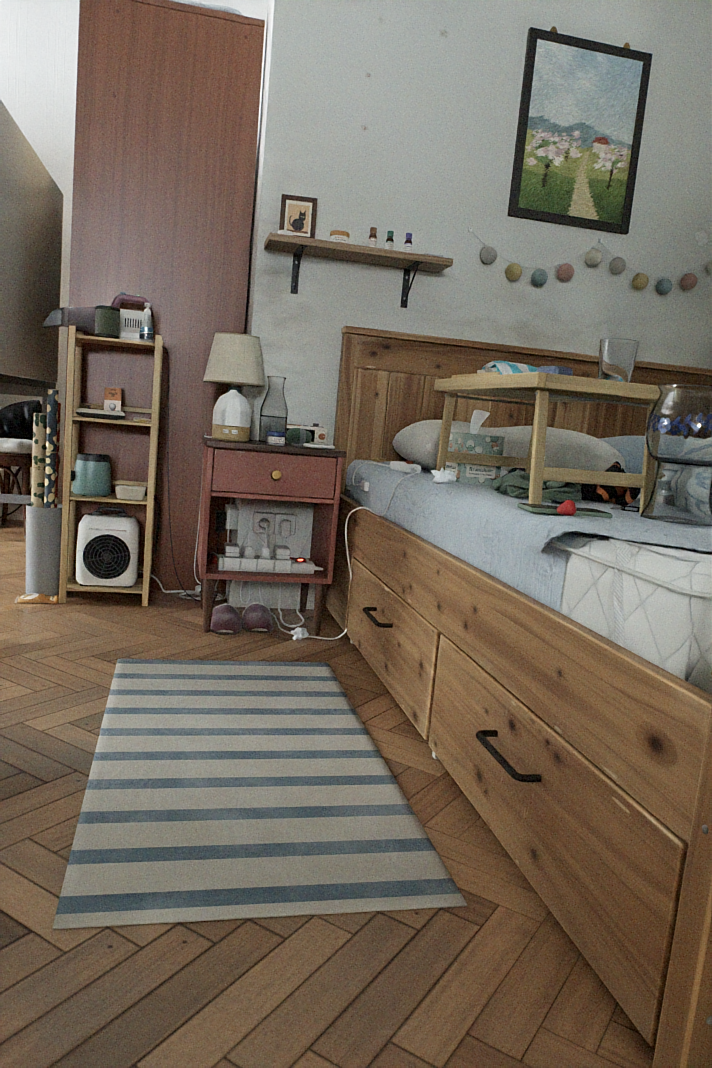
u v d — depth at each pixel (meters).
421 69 2.587
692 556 0.997
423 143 2.627
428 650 1.637
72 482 2.696
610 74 2.712
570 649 1.055
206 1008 0.891
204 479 2.414
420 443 2.208
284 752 1.577
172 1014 0.878
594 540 1.121
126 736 1.585
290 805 1.365
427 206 2.664
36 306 2.939
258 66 2.649
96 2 2.515
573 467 2.195
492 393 1.752
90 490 2.564
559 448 2.188
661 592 0.928
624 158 2.772
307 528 2.754
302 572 2.454
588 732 0.999
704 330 2.963
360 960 0.994
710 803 0.760
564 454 2.188
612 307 2.868
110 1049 0.823
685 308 2.932
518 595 1.231
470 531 1.524
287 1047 0.847
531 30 2.625
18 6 3.787
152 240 2.665
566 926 1.034
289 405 2.672
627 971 0.897
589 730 0.997
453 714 1.476
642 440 2.459
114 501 2.559
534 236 2.762
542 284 2.749
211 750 1.556
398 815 1.364
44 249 3.018
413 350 2.679
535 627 1.159
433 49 2.585
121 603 2.635
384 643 1.969
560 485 1.595
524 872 1.159
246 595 2.730
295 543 2.754
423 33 2.570
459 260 2.718
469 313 2.756
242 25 2.618
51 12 3.821
